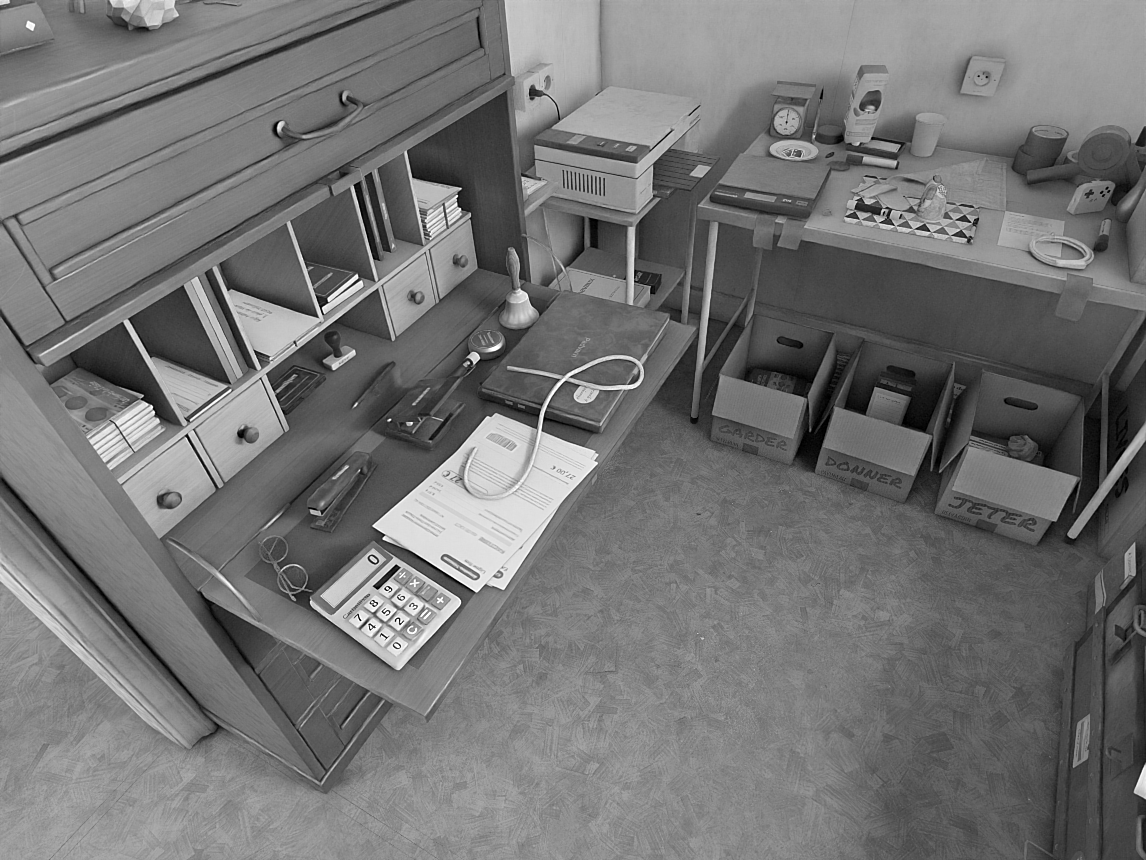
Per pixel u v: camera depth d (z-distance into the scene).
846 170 1.909
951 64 1.882
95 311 0.768
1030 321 2.197
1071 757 1.441
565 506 1.101
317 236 1.333
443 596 0.965
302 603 0.991
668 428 2.314
